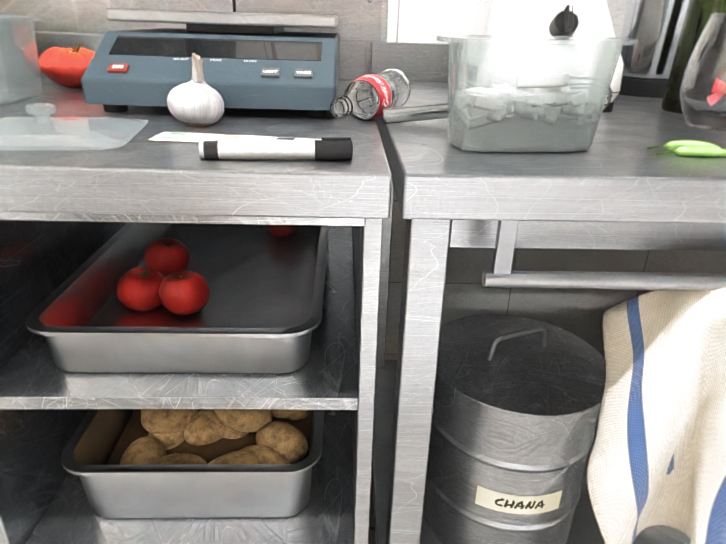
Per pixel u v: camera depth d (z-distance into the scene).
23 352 0.663
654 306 0.547
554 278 0.497
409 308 0.565
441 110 0.651
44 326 0.593
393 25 1.058
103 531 0.708
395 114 0.647
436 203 0.460
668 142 0.546
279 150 0.472
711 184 0.457
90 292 0.731
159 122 0.630
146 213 0.461
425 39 1.069
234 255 0.935
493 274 0.497
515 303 1.317
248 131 0.596
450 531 0.862
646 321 0.554
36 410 0.709
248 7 1.042
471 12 1.051
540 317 1.334
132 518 0.726
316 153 0.475
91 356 0.612
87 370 0.622
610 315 0.600
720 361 0.523
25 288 0.679
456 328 0.896
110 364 0.618
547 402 0.729
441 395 0.805
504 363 0.799
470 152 0.526
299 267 0.896
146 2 1.037
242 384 0.613
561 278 0.497
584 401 0.736
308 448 0.806
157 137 0.548
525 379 0.766
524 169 0.470
